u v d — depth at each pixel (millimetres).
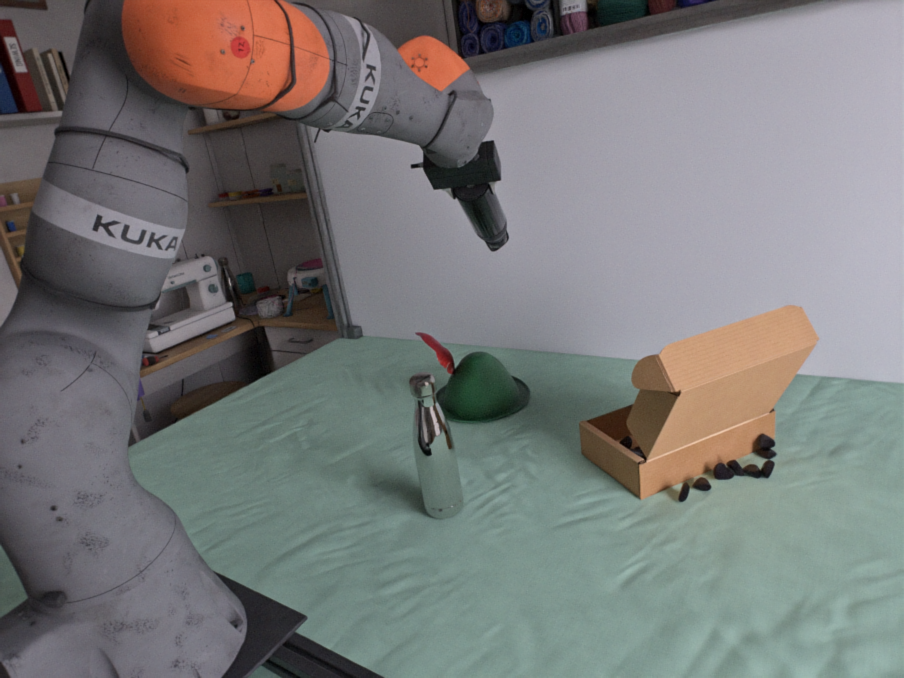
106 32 550
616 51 1286
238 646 749
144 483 1295
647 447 956
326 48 636
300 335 2468
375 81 718
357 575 919
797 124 1153
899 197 1106
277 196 2605
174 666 676
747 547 851
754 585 785
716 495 969
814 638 697
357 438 1344
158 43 518
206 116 2690
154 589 670
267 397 1652
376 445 1300
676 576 820
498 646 756
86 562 613
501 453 1192
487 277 1680
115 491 614
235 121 2576
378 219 1824
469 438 1268
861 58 1065
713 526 902
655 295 1431
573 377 1476
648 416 932
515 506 1023
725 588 788
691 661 694
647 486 986
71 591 622
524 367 1580
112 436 610
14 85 2045
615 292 1485
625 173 1368
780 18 1109
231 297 2665
